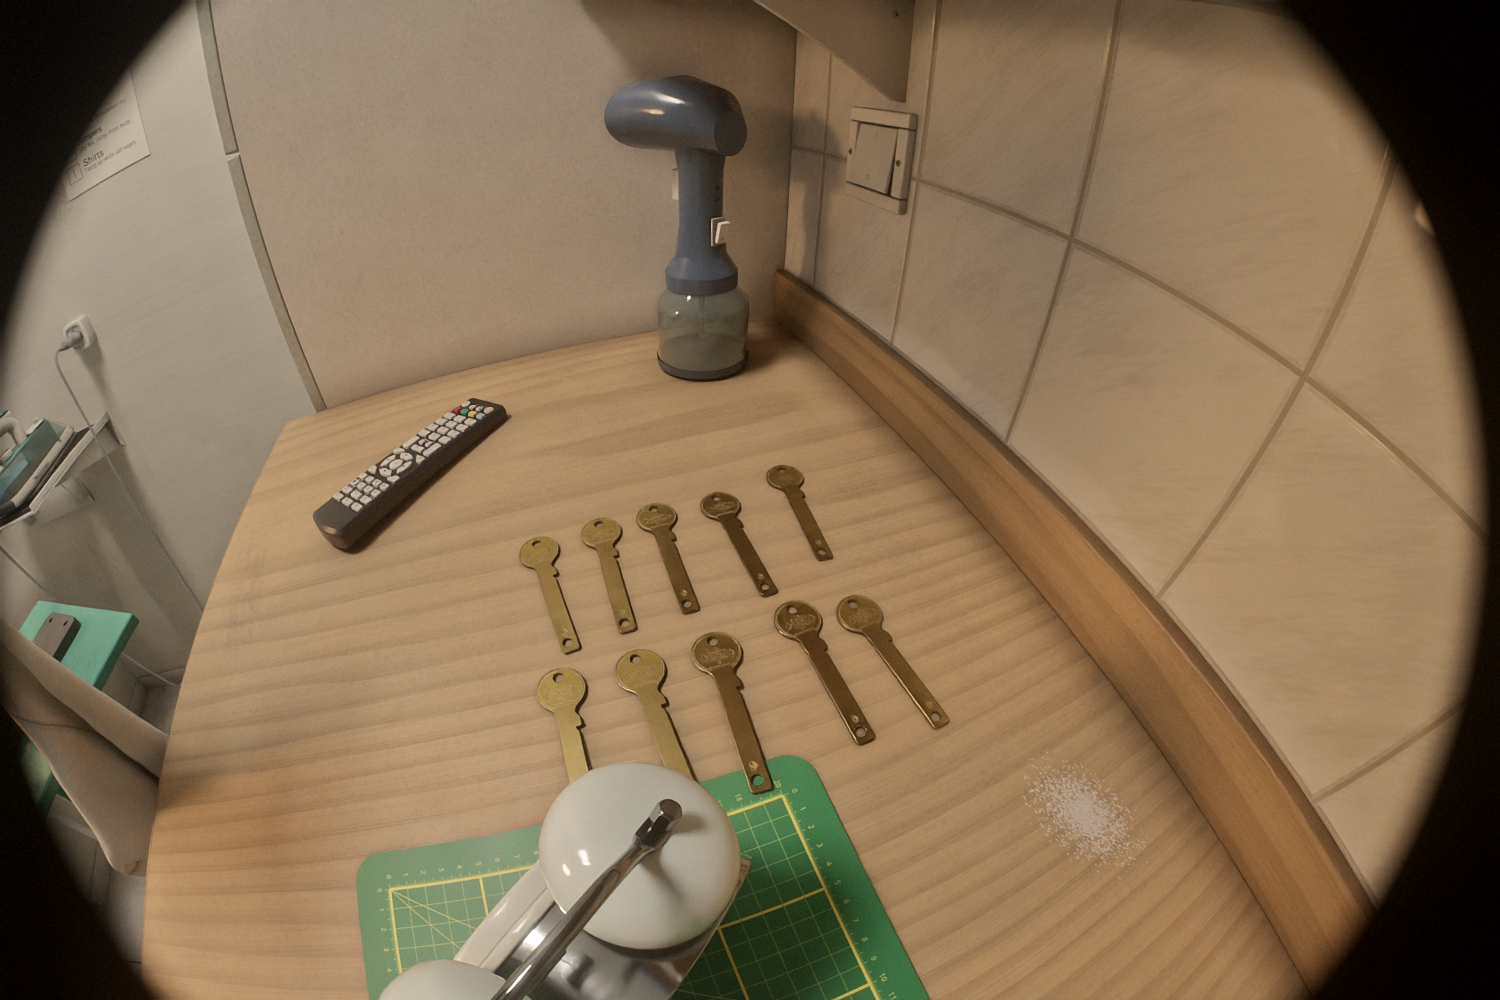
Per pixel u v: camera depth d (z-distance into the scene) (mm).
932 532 364
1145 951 154
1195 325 185
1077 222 230
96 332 505
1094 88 181
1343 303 111
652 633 302
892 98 311
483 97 356
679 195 411
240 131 269
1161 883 178
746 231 546
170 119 386
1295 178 111
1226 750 188
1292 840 141
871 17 262
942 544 356
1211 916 157
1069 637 296
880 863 208
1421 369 86
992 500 352
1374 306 99
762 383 506
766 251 571
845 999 161
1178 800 209
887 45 280
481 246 455
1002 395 332
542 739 251
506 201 434
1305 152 101
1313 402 136
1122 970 151
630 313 568
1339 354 119
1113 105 176
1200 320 181
